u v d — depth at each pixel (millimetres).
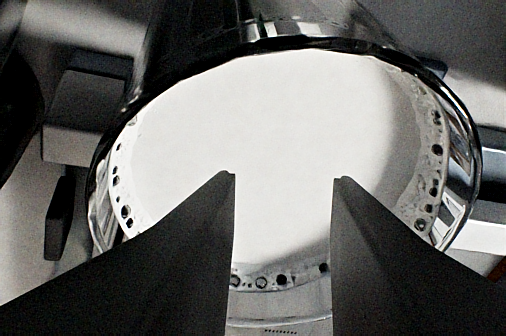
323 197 125
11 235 296
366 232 57
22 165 265
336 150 116
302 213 128
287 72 102
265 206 125
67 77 205
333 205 80
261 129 110
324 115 109
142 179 116
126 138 106
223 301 71
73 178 246
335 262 75
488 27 238
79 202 258
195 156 113
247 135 111
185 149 112
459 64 249
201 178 118
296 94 105
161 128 108
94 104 195
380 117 111
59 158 188
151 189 118
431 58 246
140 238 52
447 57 246
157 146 111
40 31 221
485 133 268
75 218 265
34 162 264
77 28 221
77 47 226
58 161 188
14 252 305
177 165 114
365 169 120
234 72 101
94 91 202
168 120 106
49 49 226
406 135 115
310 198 125
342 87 105
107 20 220
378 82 105
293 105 107
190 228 55
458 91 259
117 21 220
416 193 123
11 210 284
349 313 63
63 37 223
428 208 120
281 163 117
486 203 256
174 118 106
